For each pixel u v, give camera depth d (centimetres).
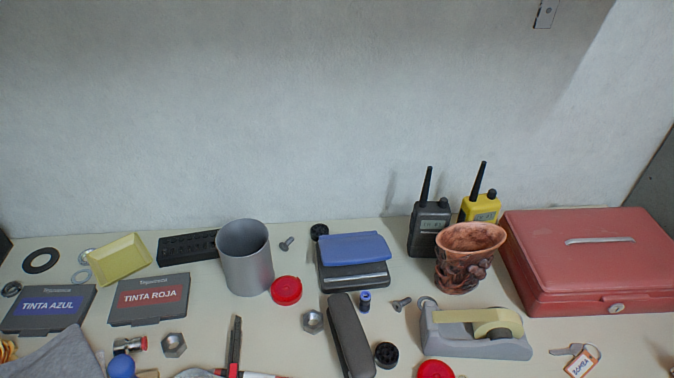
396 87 62.3
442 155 71.8
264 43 56.2
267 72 59.0
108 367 50.0
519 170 75.6
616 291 58.5
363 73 60.4
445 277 63.4
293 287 65.4
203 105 61.5
